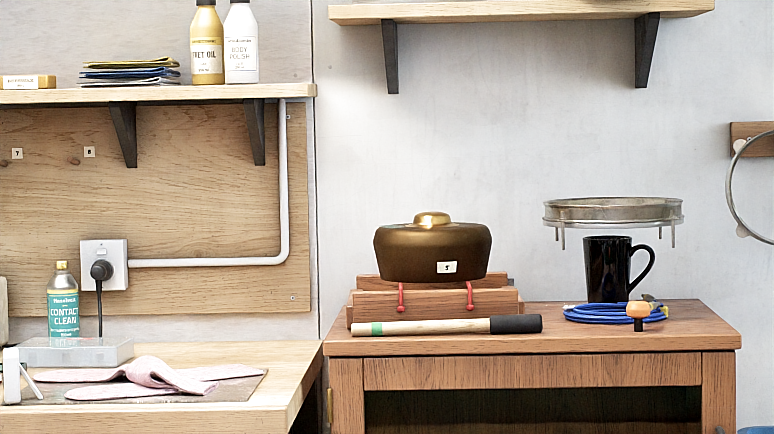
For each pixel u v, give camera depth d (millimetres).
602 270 2824
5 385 2374
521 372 2530
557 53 2933
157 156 2951
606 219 2614
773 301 2948
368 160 2958
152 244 2962
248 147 2944
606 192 2946
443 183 2955
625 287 2837
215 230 2956
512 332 2551
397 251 2654
